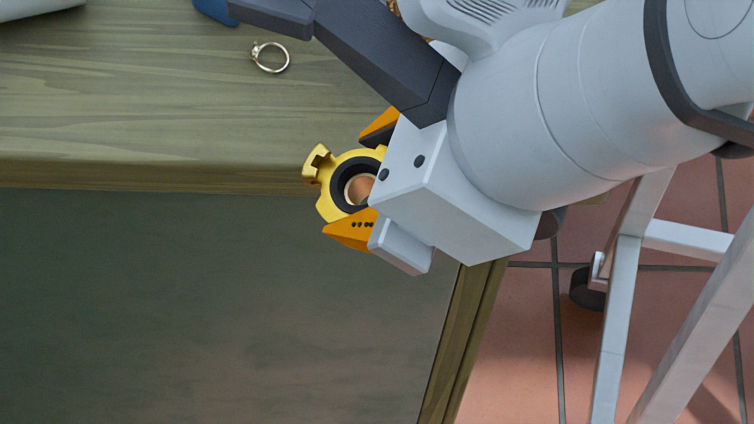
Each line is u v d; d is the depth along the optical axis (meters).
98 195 1.078
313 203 1.089
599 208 2.049
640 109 0.645
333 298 1.219
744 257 1.113
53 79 1.017
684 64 0.608
